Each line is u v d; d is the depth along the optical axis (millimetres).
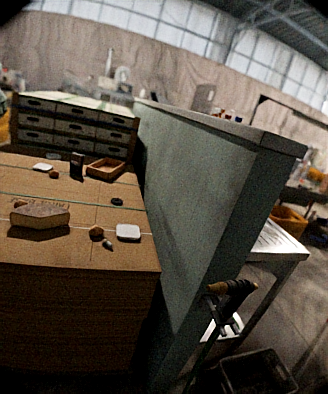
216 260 587
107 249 722
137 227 870
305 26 4849
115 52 4949
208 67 5757
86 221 835
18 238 642
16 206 759
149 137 1581
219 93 6156
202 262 626
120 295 708
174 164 973
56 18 4344
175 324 741
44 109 1422
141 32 5100
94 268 630
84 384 926
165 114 1236
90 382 944
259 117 6834
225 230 543
